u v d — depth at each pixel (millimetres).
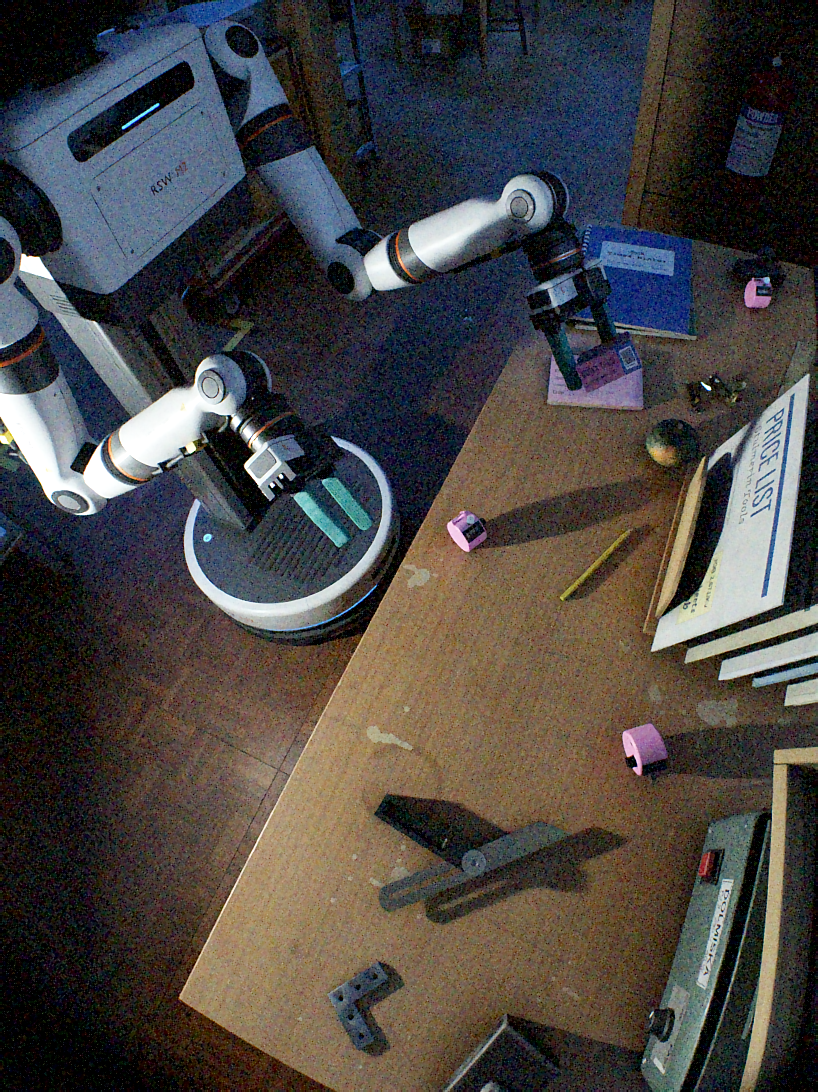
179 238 652
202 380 579
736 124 1509
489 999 496
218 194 684
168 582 1564
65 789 1280
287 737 1332
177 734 1345
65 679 1427
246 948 526
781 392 858
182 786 1281
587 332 950
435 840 562
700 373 889
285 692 1389
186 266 681
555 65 3355
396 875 558
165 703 1386
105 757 1320
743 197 1643
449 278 2191
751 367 892
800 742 600
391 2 3168
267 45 1836
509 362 922
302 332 2073
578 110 2962
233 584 1258
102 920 1128
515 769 606
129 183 558
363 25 4073
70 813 1251
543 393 883
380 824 584
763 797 575
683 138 1712
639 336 939
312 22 1804
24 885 1161
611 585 711
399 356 1977
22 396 576
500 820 581
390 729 635
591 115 2921
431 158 2722
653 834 565
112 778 1293
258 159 716
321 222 760
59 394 616
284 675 1411
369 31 3966
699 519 698
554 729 626
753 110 1431
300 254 2340
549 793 592
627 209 1985
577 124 2864
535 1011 489
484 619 696
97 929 1117
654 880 542
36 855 1199
